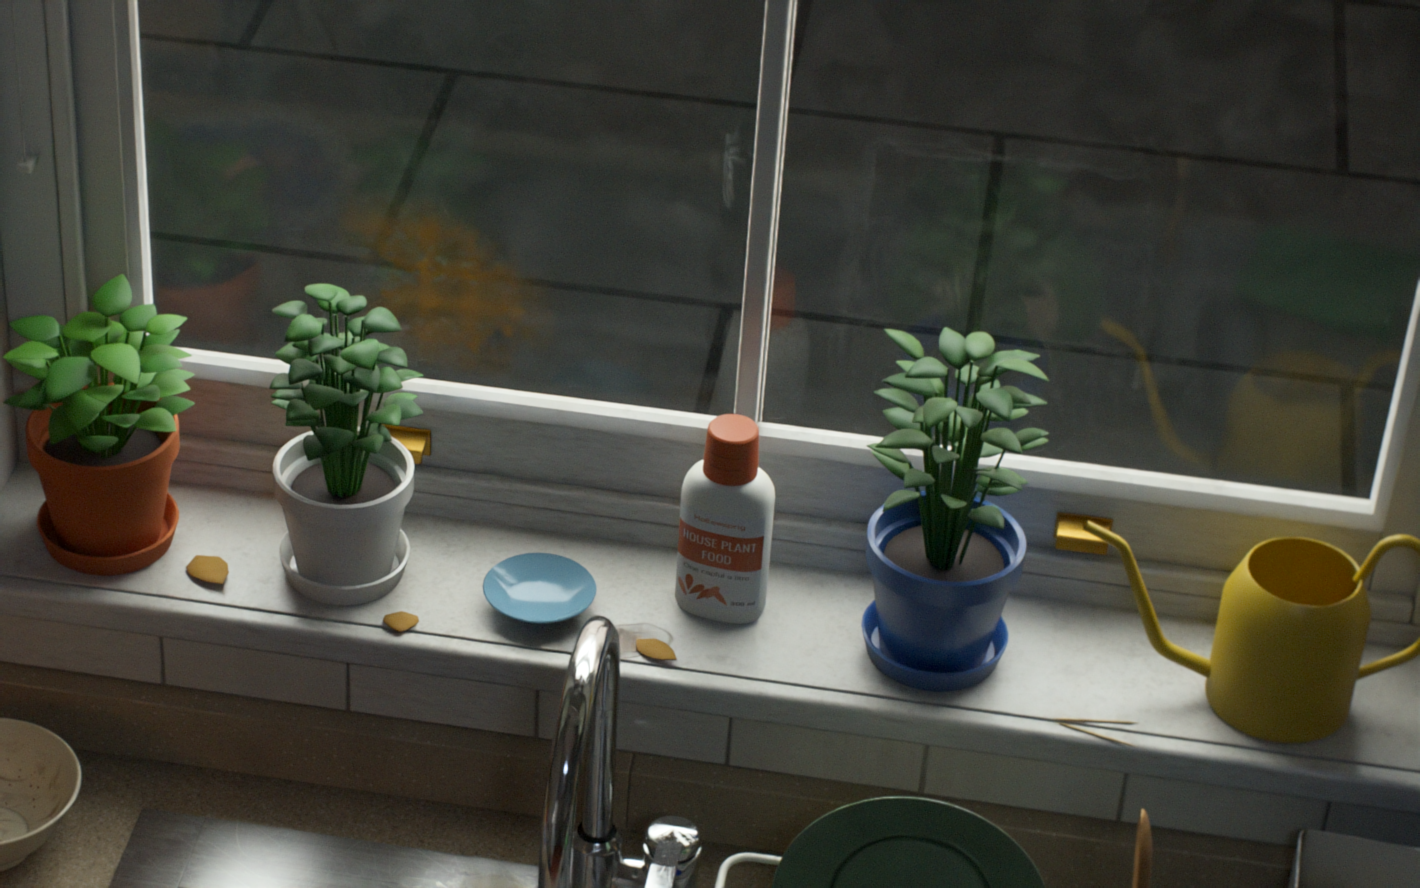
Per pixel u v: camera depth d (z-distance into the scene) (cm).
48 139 253.2
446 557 263.2
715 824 257.6
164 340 256.8
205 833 257.7
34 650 263.5
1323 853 244.6
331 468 254.5
